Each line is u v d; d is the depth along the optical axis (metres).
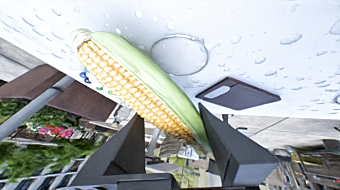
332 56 0.116
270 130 2.426
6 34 0.166
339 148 2.134
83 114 1.168
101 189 0.067
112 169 0.072
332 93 0.166
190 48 0.135
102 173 0.065
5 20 0.143
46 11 0.122
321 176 2.741
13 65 1.619
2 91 1.030
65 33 0.146
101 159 0.074
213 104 0.269
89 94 1.228
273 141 3.390
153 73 0.096
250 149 0.065
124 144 0.088
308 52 0.116
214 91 0.201
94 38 0.096
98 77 0.100
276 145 3.902
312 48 0.112
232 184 0.079
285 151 4.251
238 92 0.189
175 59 0.156
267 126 2.218
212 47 0.128
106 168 0.068
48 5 0.116
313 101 0.192
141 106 0.101
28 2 0.117
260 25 0.101
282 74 0.148
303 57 0.122
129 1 0.101
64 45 0.167
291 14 0.090
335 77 0.139
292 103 0.208
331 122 1.598
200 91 0.224
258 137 3.233
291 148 3.401
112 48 0.094
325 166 3.396
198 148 0.131
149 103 0.101
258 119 1.957
